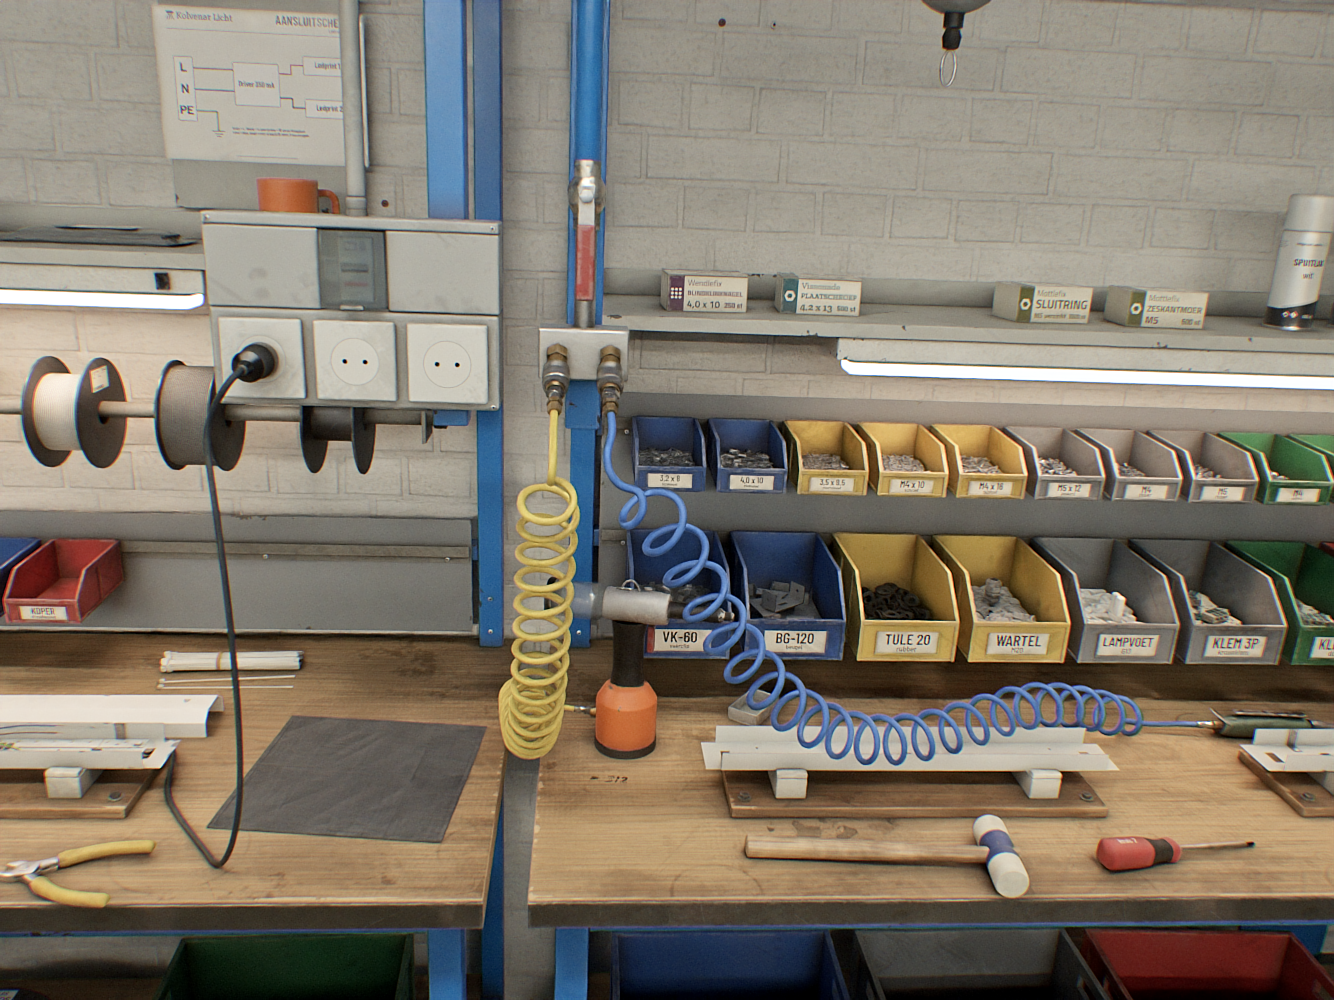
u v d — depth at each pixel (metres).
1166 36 1.648
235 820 1.149
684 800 1.388
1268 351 1.502
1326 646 1.638
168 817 1.304
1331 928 2.202
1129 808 1.414
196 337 1.691
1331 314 1.644
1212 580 1.807
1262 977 2.014
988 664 1.824
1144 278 1.762
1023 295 1.532
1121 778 1.486
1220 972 2.007
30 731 1.374
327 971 1.892
